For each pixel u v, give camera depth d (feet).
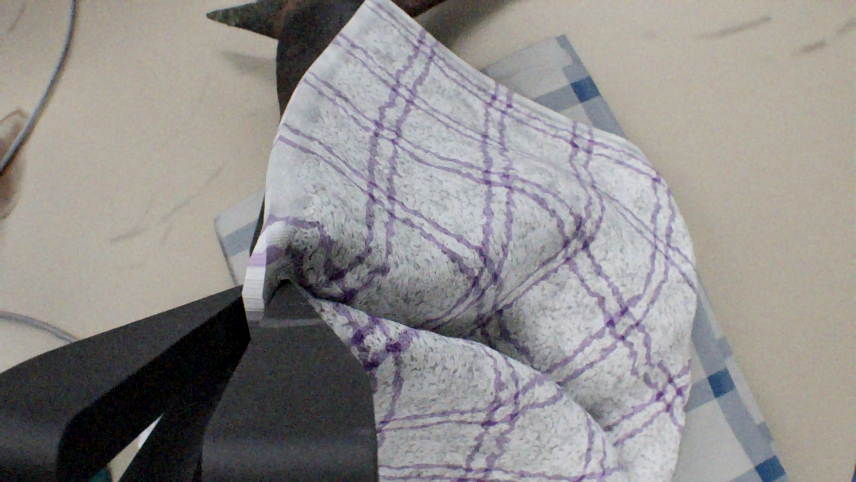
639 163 0.980
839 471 0.925
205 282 1.089
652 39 1.088
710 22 1.084
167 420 0.378
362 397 0.265
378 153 0.674
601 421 0.888
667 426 0.888
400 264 0.562
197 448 0.364
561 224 0.758
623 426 0.883
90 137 1.162
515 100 1.009
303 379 0.285
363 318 0.528
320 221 0.480
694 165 1.043
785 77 1.053
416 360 0.559
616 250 0.815
